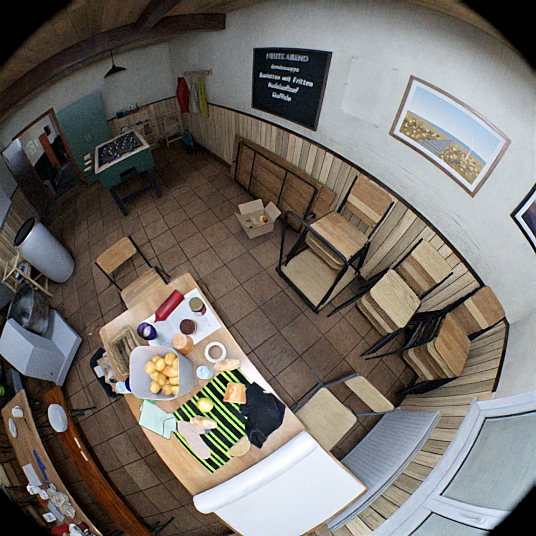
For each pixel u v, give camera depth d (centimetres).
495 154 45.8
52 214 255.0
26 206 185.5
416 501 36.1
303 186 199.0
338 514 51.9
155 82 246.2
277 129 179.9
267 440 78.7
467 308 99.4
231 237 233.3
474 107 39.8
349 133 124.5
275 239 235.5
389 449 86.9
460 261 103.1
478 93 31.0
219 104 220.3
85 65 105.8
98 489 53.2
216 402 86.8
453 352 93.6
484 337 97.5
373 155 121.3
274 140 194.1
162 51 189.3
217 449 74.0
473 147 56.4
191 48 162.3
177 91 246.9
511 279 66.8
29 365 82.8
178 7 47.1
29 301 134.1
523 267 55.5
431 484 40.2
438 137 72.5
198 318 108.8
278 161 207.2
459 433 53.8
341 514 53.3
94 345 155.0
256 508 56.2
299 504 57.9
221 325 107.9
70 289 182.6
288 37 86.8
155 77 235.8
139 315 106.2
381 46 53.1
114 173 181.9
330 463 71.6
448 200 91.8
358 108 103.6
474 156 59.2
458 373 85.8
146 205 258.9
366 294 138.1
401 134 92.1
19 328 86.3
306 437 73.9
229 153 283.5
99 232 230.5
